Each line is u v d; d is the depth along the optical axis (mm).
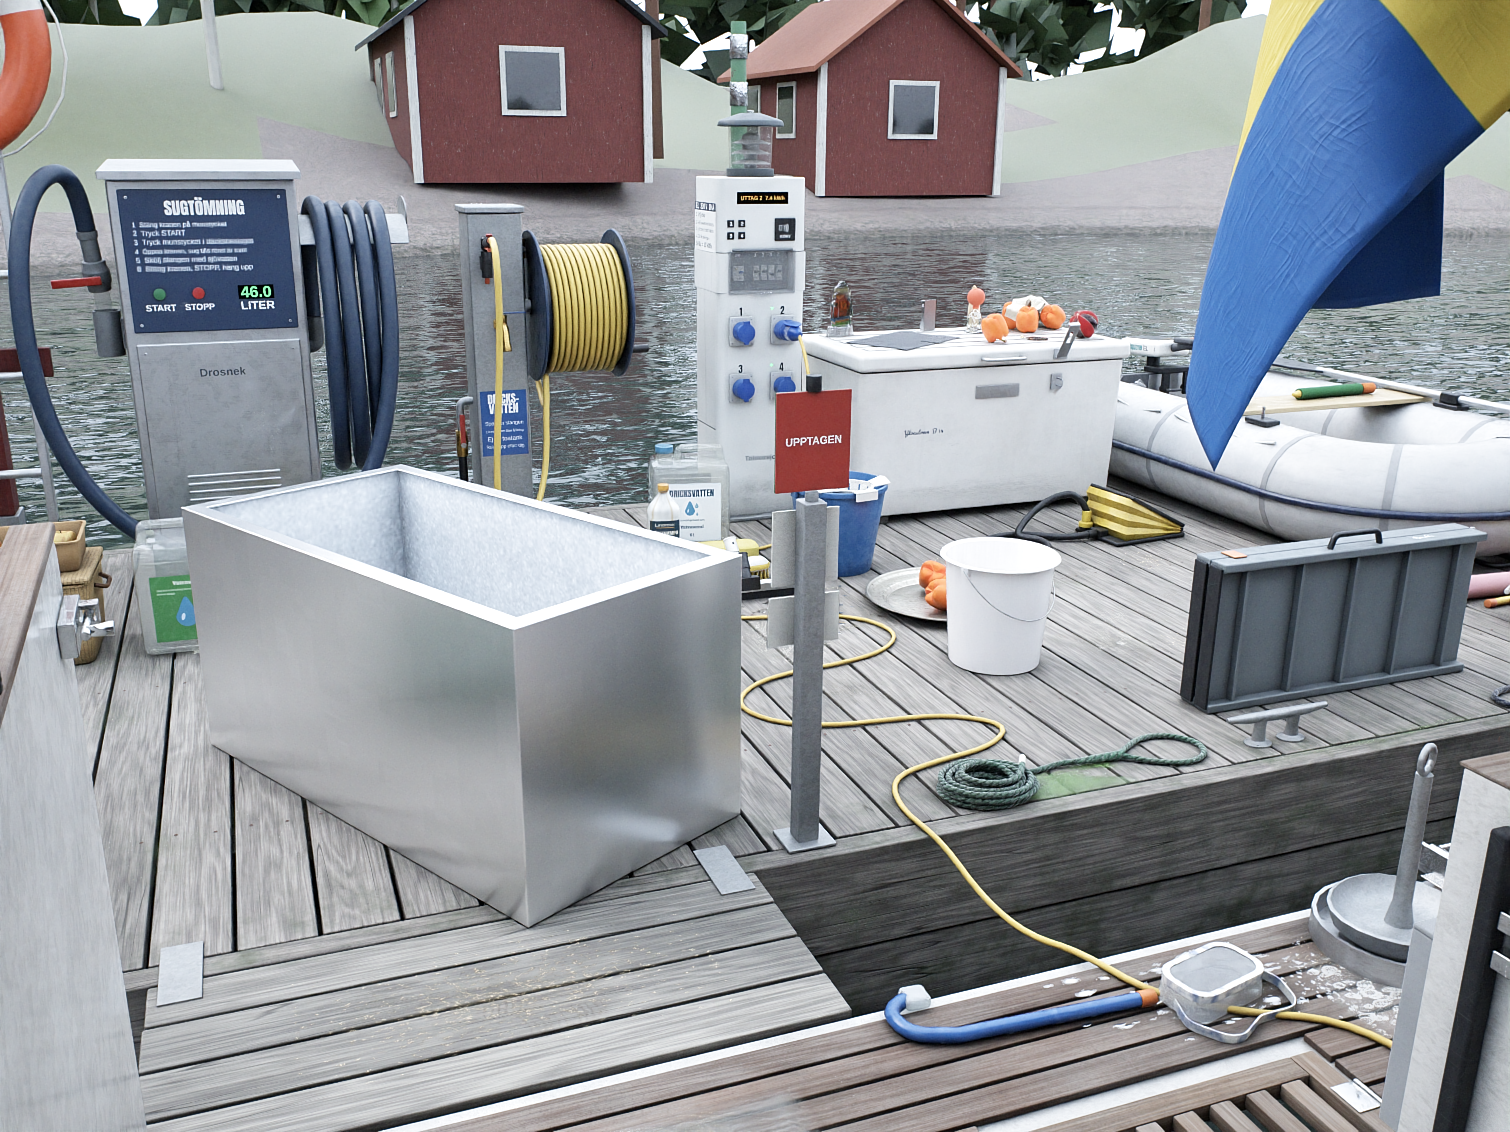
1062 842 2482
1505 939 818
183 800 2473
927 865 2382
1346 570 2937
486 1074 1751
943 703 2929
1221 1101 1712
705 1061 1795
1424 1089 890
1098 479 4557
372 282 3606
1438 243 1085
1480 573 3864
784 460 2122
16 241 3168
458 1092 1717
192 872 2229
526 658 1953
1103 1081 1744
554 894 2100
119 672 3066
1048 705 2923
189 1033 1826
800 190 4124
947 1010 1886
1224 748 2719
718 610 2263
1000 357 4257
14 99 3316
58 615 1300
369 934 2058
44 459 3672
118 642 3255
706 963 1991
